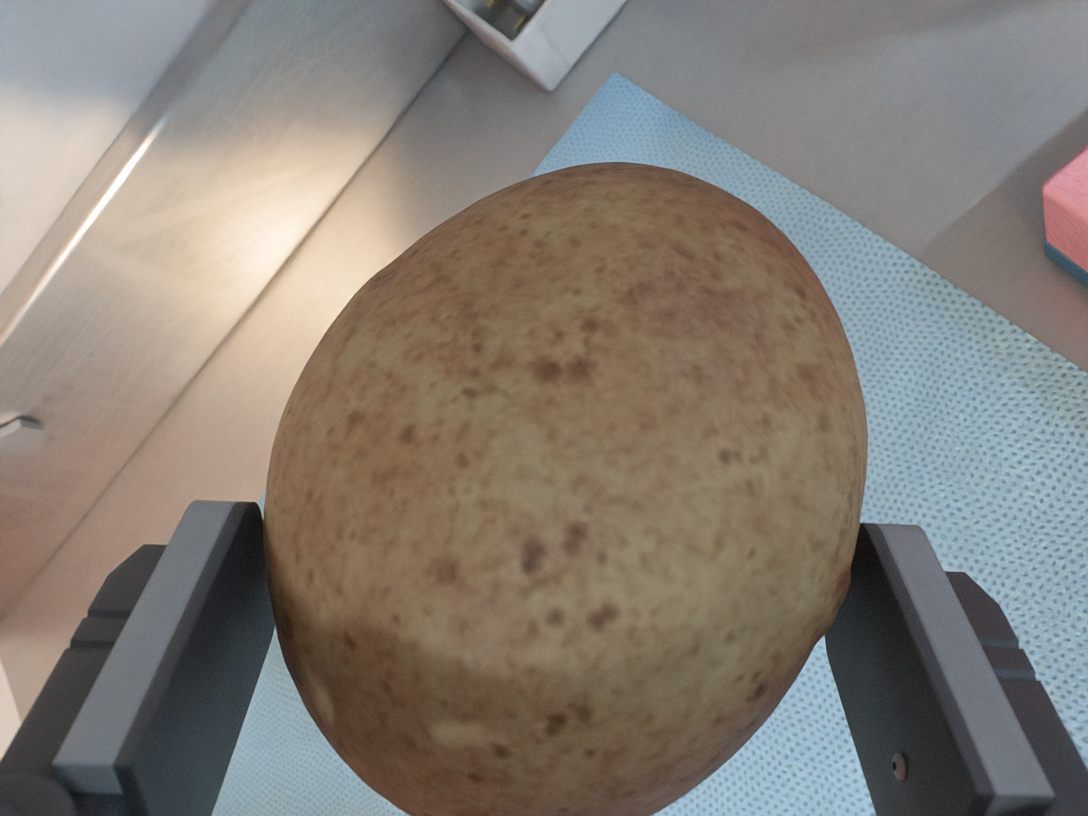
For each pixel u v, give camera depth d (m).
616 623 0.082
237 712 0.103
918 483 0.203
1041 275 0.202
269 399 0.318
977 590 0.102
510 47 0.269
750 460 0.087
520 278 0.097
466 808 0.091
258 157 0.297
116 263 0.291
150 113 0.273
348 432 0.093
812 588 0.092
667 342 0.089
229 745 0.101
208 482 0.323
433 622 0.083
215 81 0.272
